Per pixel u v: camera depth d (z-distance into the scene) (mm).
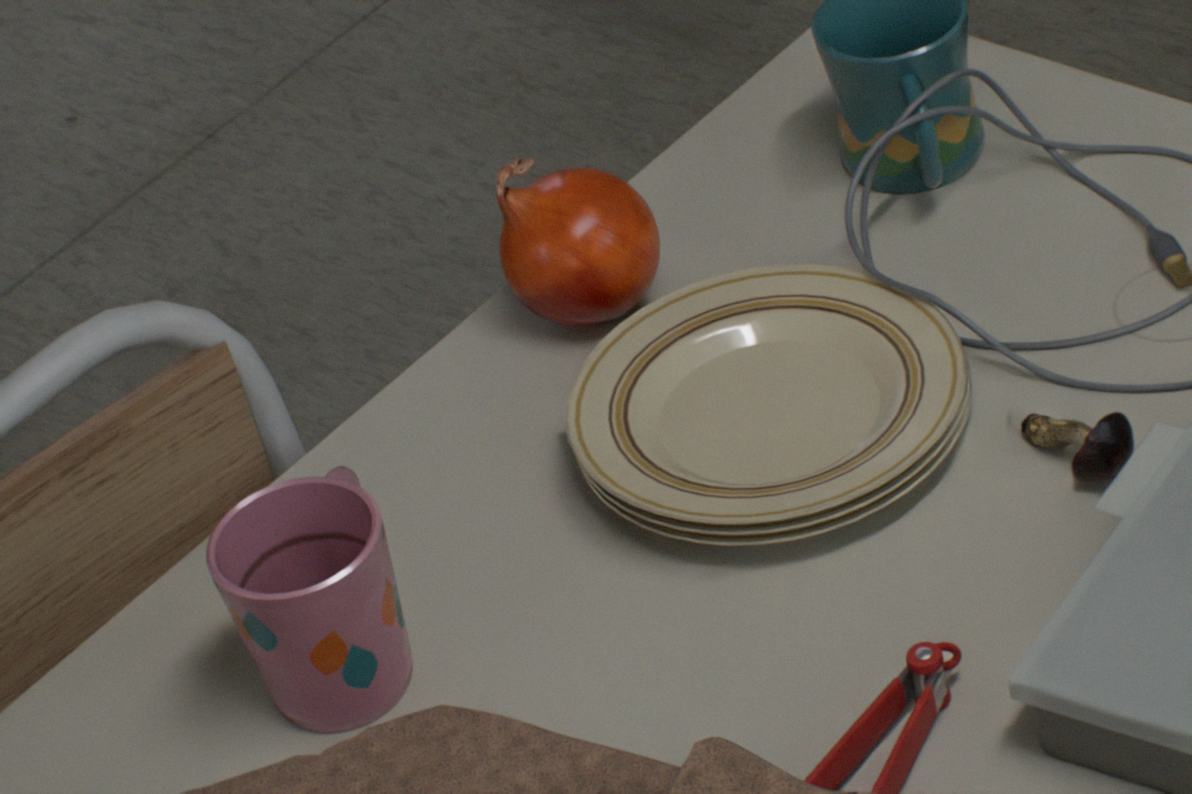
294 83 3351
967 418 1656
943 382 1633
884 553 1596
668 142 3157
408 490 1696
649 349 1695
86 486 1711
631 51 3280
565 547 1642
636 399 1671
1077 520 1587
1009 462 1626
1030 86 1849
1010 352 1666
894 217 1786
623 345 1699
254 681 1613
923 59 1743
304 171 3235
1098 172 1781
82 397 3037
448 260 3085
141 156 3307
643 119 3192
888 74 1746
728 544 1592
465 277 3061
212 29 3454
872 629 1559
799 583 1592
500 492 1681
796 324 1699
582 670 1576
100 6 3529
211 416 1745
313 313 3065
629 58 3272
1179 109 1808
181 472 1747
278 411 1769
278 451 1777
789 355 1690
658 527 1611
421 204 3158
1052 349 1682
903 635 1553
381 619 1547
